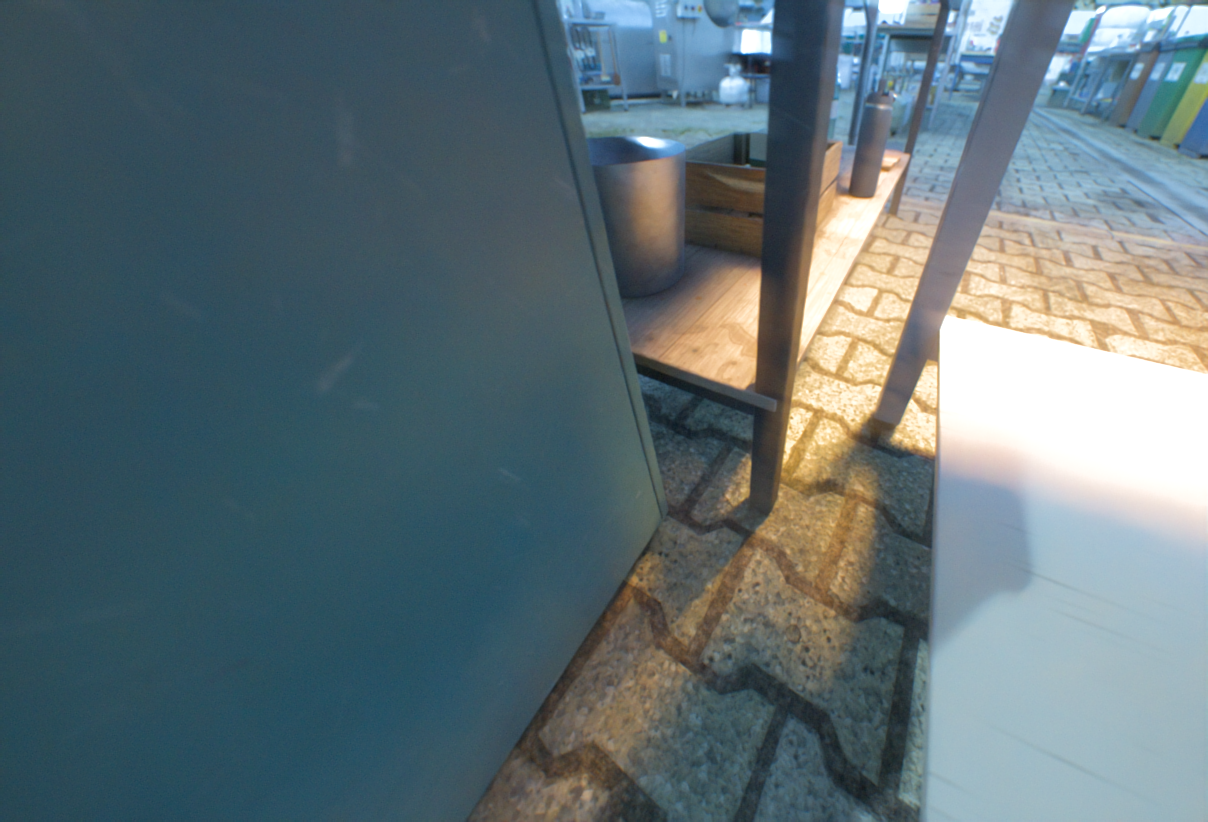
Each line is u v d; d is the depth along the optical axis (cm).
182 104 9.5
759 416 43.0
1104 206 186.2
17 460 8.7
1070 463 35.8
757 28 446.3
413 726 21.7
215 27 9.6
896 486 59.9
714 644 43.1
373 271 14.3
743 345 47.4
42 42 7.7
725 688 40.2
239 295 11.3
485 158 16.9
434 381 17.7
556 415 25.9
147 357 10.1
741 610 46.0
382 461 16.5
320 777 17.5
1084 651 24.1
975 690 22.5
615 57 530.1
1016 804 18.9
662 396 74.6
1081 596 26.7
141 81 8.9
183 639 12.1
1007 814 18.6
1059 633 24.9
